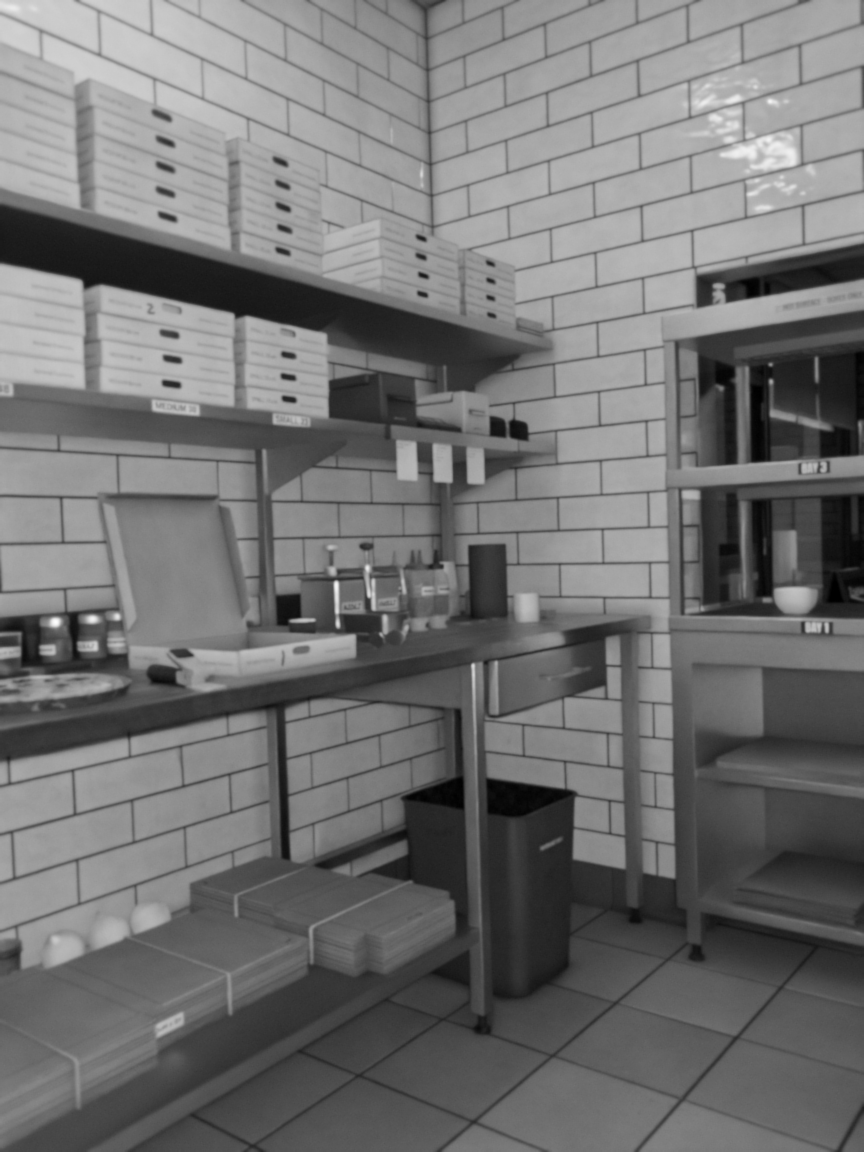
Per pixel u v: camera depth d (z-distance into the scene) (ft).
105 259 6.447
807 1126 6.163
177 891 8.120
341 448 8.106
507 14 10.159
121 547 6.397
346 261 8.227
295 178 7.164
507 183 10.254
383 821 10.181
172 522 6.921
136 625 6.465
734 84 8.777
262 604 8.690
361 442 8.288
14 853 7.006
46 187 5.617
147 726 4.919
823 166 8.352
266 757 8.907
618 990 8.098
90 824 7.482
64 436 7.321
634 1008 7.792
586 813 10.038
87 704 4.894
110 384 5.938
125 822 7.726
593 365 9.751
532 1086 6.713
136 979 6.096
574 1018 7.646
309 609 8.651
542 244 10.037
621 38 9.408
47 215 5.591
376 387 7.988
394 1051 7.246
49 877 7.213
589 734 9.975
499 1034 7.435
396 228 8.132
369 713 10.013
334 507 9.616
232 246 6.796
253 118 8.803
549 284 10.010
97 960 6.399
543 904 8.152
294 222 7.155
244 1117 6.455
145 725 4.909
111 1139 4.881
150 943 6.647
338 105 9.678
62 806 7.301
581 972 8.455
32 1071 5.045
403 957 6.793
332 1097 6.655
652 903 9.636
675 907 9.491
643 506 9.498
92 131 5.855
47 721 4.492
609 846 9.895
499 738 10.644
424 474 10.740
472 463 8.798
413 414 8.296
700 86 8.964
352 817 9.808
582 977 8.358
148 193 6.155
